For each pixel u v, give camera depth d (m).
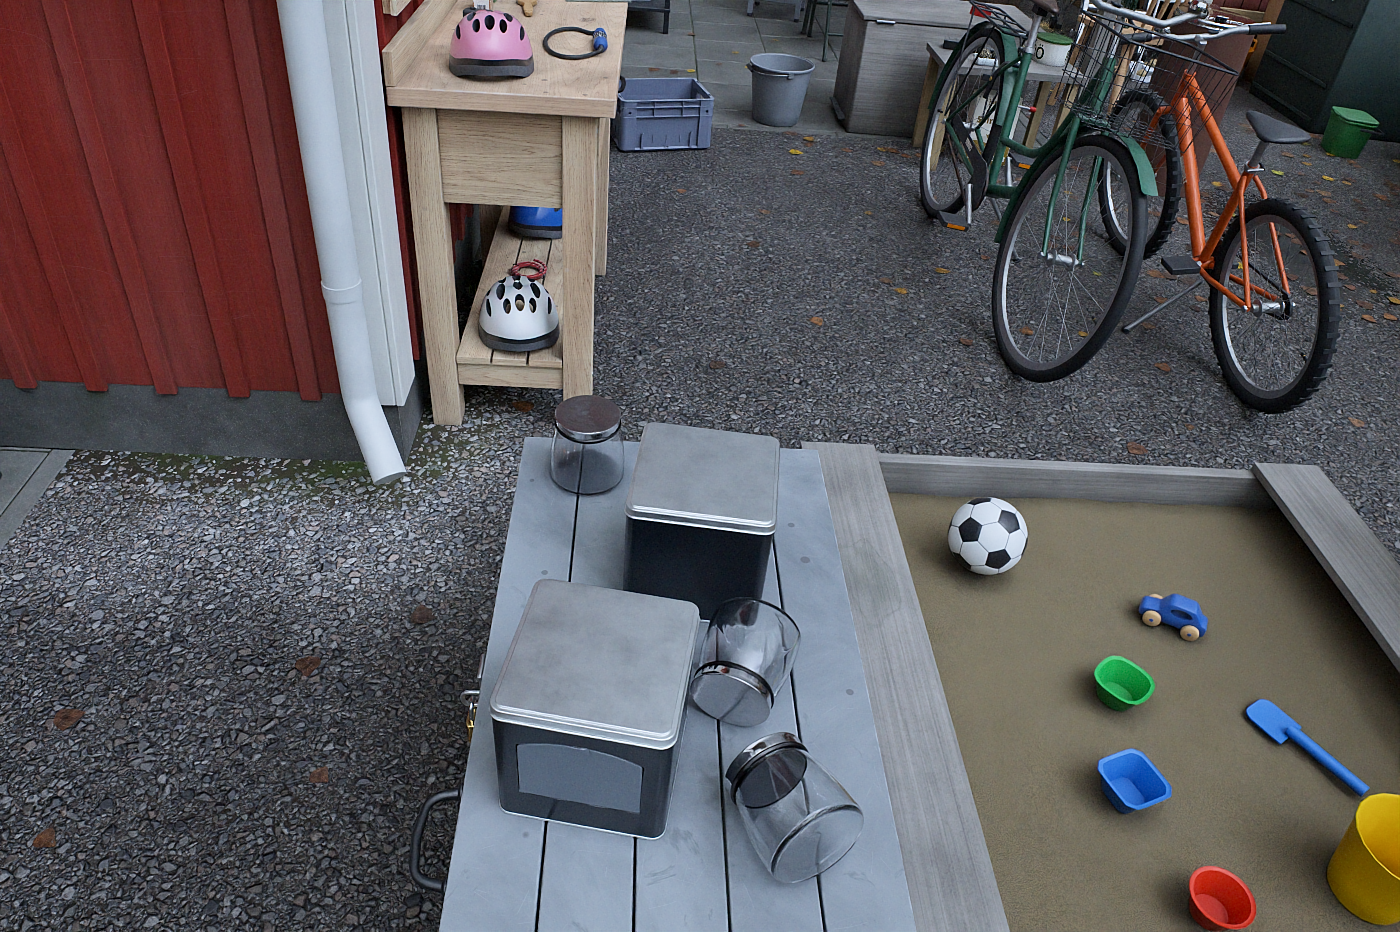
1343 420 2.789
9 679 1.728
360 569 2.024
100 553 1.997
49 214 1.881
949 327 3.034
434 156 2.002
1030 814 1.496
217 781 1.607
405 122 1.955
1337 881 1.394
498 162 2.027
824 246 3.427
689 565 1.189
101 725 1.671
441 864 1.527
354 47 1.690
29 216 1.869
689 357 2.776
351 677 1.803
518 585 1.275
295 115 1.685
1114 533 2.048
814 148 4.206
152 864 1.481
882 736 1.462
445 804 1.612
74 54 1.678
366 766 1.656
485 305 2.331
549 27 2.303
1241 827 1.498
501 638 1.202
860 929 0.942
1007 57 3.209
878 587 1.715
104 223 1.899
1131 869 1.426
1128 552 2.000
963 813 1.366
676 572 1.199
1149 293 3.345
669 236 3.395
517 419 2.481
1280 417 2.773
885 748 1.445
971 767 1.557
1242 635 1.830
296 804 1.587
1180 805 1.525
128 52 1.694
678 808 1.034
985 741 1.602
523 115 1.965
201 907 1.436
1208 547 2.029
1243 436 2.678
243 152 1.819
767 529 1.140
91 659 1.782
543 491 1.428
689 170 3.894
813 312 3.041
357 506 2.176
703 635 1.231
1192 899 1.349
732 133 4.276
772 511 1.156
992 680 1.700
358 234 1.916
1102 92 2.584
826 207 3.704
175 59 1.705
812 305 3.077
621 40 2.256
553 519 1.382
